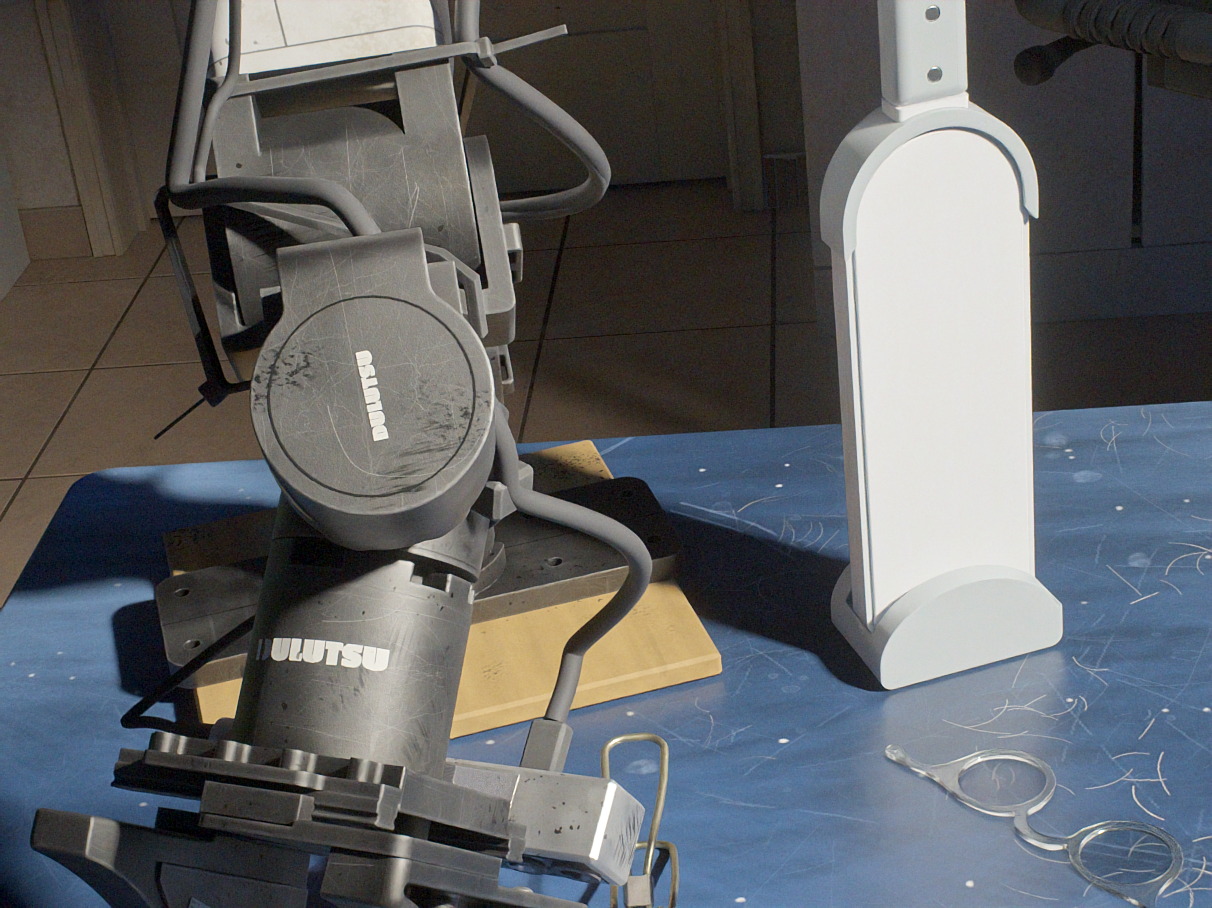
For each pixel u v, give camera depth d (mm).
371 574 584
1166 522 889
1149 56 1646
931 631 799
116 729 835
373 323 531
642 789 769
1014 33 2642
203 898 608
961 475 793
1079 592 851
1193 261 2765
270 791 549
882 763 769
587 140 659
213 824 552
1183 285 2780
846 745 780
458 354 531
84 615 911
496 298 612
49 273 3303
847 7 2640
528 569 868
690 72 3275
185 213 3430
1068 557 874
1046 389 2659
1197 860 708
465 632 604
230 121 607
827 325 2835
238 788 553
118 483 1011
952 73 725
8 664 884
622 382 2792
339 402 527
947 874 714
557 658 829
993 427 789
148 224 3425
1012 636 812
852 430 777
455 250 611
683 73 3277
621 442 996
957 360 772
